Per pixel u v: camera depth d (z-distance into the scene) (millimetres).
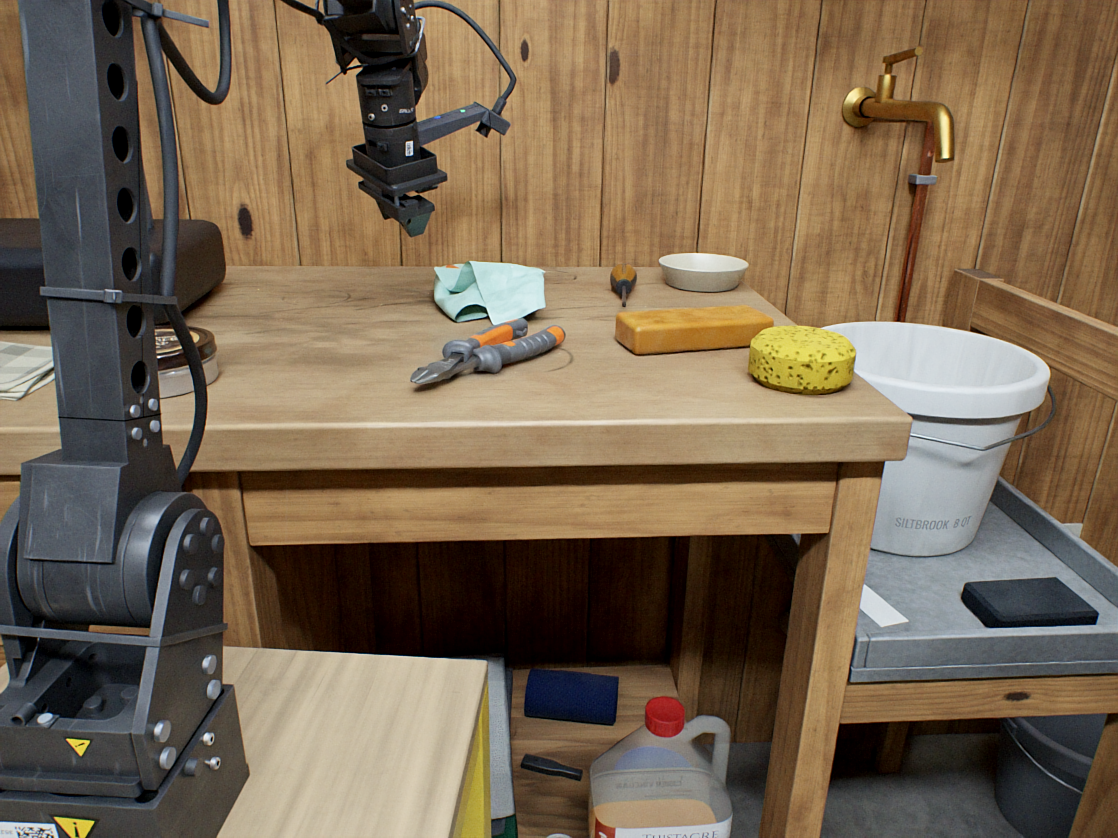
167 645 392
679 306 985
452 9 898
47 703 402
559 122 1130
